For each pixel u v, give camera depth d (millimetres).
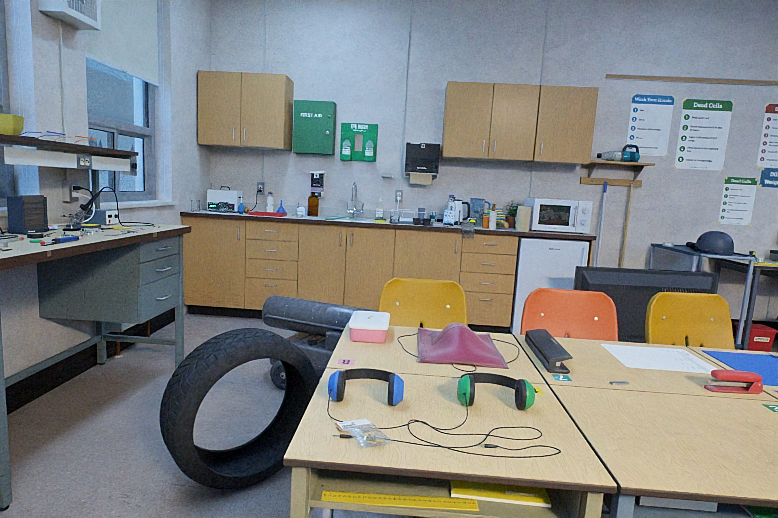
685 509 989
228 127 4207
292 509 918
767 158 4271
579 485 851
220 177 4591
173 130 3840
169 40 3708
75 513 1705
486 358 1410
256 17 4364
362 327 1532
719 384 1301
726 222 4369
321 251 4033
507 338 1675
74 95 2704
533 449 953
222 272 4110
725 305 2152
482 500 985
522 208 3887
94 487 1851
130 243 2288
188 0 3953
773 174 4286
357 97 4410
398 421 1037
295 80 4422
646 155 4330
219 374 1719
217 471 1929
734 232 4379
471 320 4039
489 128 4076
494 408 1125
